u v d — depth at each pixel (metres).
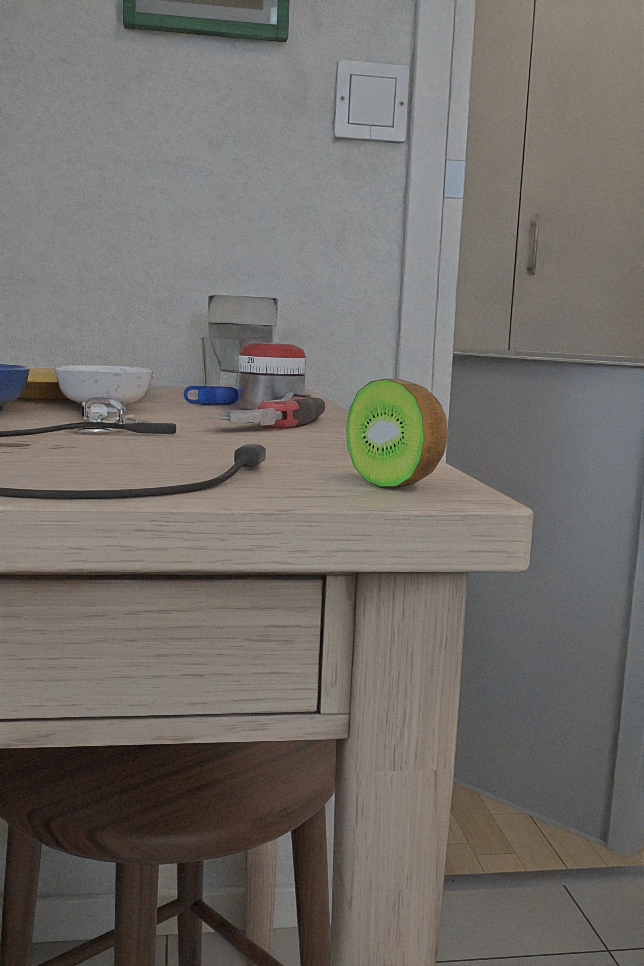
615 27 2.563
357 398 0.474
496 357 1.569
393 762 0.461
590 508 1.481
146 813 0.712
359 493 0.448
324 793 0.766
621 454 1.438
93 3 1.048
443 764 0.465
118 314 1.112
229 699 0.457
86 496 0.405
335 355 1.159
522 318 2.668
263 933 1.190
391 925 0.478
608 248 2.669
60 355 1.110
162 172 1.091
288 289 1.136
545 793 1.589
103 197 1.086
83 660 0.443
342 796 0.491
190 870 0.998
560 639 1.541
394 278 1.153
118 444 0.585
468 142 2.558
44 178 1.073
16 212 1.075
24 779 0.756
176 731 0.458
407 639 0.450
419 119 1.110
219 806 0.727
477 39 2.514
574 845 1.510
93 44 1.056
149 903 0.708
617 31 2.565
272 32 1.065
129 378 0.766
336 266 1.140
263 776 0.778
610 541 1.464
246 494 0.433
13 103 1.054
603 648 1.490
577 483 1.492
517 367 1.544
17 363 1.104
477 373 1.598
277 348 0.821
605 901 1.364
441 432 0.451
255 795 0.746
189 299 1.121
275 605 0.452
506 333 2.669
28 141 1.063
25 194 1.073
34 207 1.077
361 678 0.450
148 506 0.398
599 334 2.711
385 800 0.464
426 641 0.452
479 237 2.609
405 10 1.099
